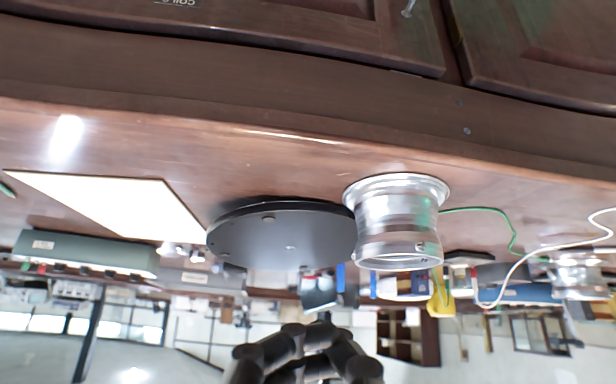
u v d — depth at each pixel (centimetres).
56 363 696.4
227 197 36.8
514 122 31.5
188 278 102.1
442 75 32.0
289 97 27.7
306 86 28.5
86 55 26.4
